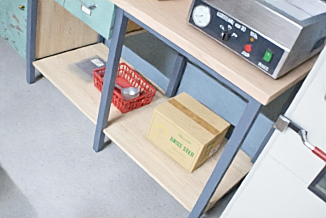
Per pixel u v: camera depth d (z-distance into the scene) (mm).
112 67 1483
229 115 1910
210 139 1576
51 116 1948
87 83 1984
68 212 1522
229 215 1255
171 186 1572
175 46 1211
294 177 1011
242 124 1131
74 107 2053
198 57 1116
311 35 1061
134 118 1858
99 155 1823
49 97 2063
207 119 1681
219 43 1172
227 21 1087
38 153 1727
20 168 1629
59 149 1783
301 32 952
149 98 1935
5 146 1703
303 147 956
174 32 1150
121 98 1799
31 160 1683
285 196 1057
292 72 1152
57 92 2116
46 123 1897
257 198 1137
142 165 1625
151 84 2133
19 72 2168
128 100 1800
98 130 1736
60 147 1795
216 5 1093
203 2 1120
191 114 1678
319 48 1276
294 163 994
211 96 1948
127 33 1482
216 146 1743
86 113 1796
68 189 1614
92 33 2264
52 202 1539
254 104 1072
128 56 2296
